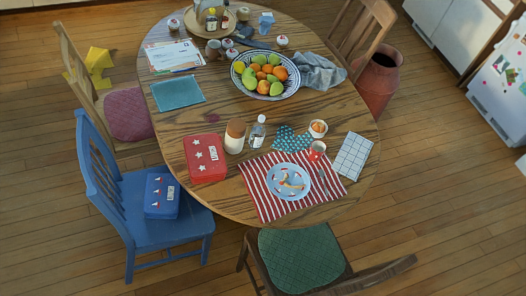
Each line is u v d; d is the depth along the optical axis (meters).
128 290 2.313
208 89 2.227
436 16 3.714
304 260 2.042
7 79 2.999
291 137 2.121
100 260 2.381
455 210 2.946
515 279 2.712
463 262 2.725
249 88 2.192
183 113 2.111
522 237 2.904
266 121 2.164
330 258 2.071
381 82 2.806
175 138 2.018
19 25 3.314
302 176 1.988
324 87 2.351
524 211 3.033
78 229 2.463
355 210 2.823
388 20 2.477
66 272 2.317
